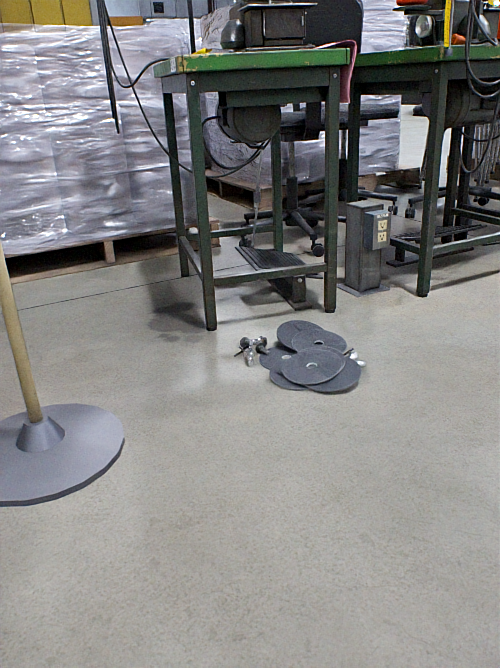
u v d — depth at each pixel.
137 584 0.838
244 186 3.266
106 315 1.846
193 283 2.097
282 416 1.240
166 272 2.238
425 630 0.742
